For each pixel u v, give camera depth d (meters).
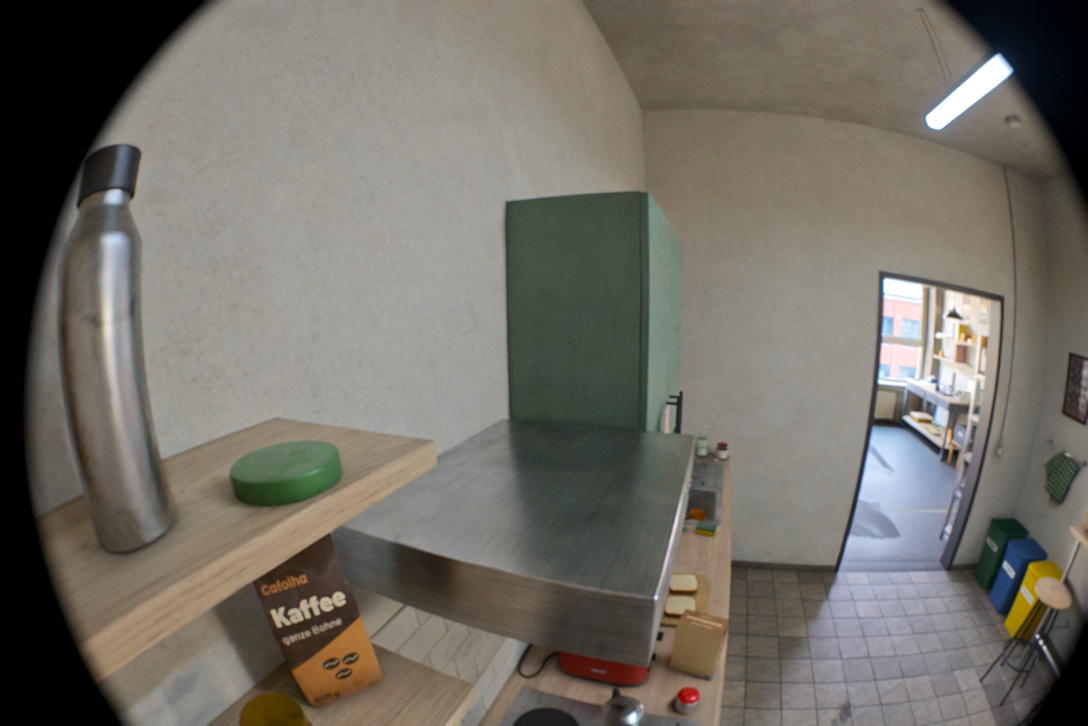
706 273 2.712
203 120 0.255
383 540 0.501
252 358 0.405
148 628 0.113
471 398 0.900
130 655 0.096
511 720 0.961
